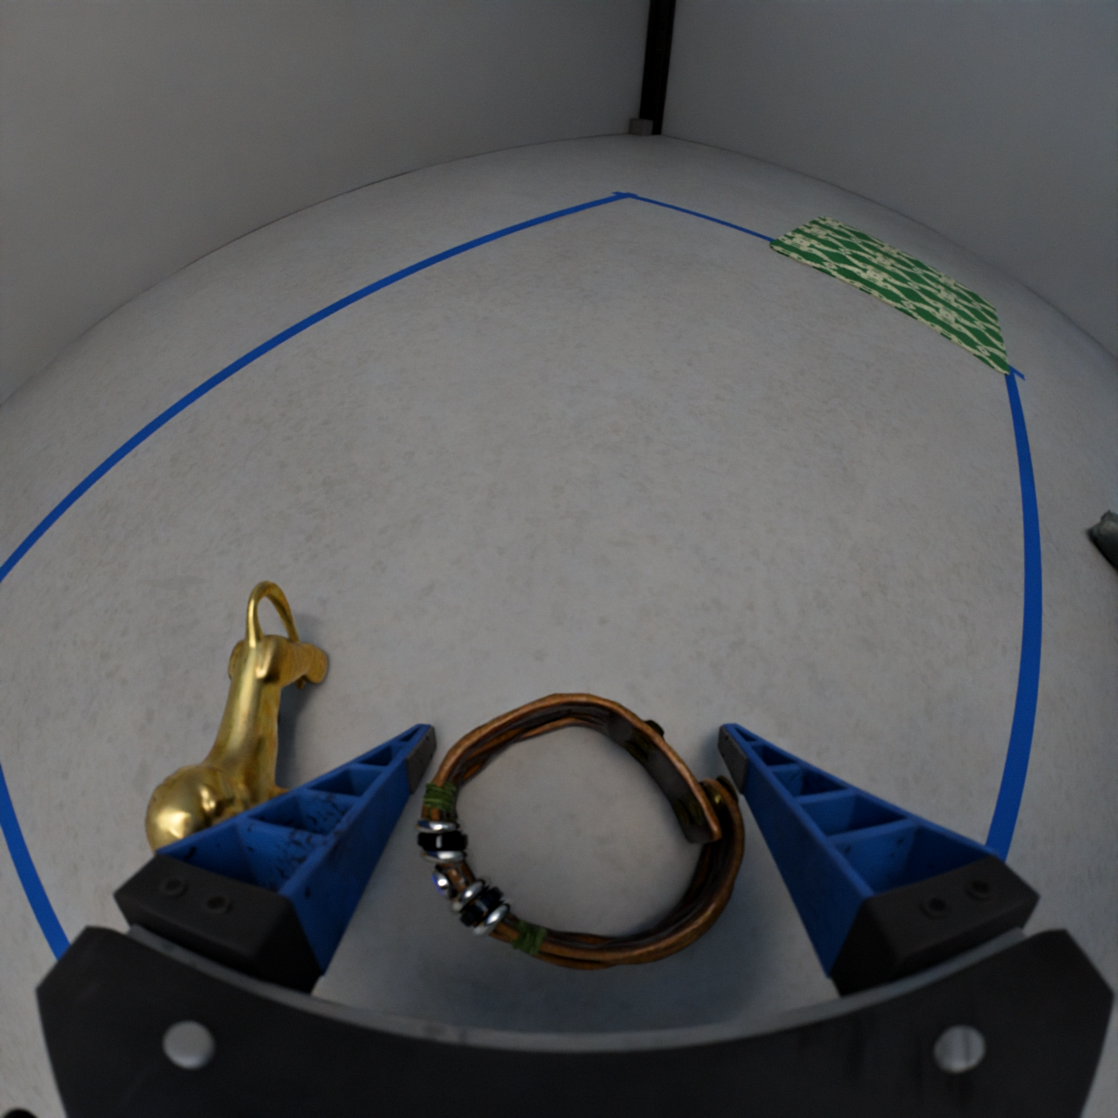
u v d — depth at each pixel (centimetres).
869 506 18.7
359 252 33.0
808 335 26.8
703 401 21.9
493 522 17.5
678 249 33.6
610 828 11.9
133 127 21.4
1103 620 15.5
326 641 14.7
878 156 56.7
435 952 9.8
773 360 24.6
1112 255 35.0
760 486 19.0
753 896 10.7
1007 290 46.7
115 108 18.2
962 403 24.5
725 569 16.6
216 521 17.3
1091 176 28.9
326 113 36.9
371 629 15.0
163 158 26.5
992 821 11.1
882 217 55.7
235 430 20.5
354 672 14.2
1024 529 18.6
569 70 56.0
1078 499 20.6
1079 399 29.5
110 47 12.6
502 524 17.5
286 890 5.1
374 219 38.4
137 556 16.2
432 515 17.6
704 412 21.4
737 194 48.3
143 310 31.2
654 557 16.8
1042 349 34.9
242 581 15.8
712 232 37.1
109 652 13.7
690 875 11.2
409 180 48.2
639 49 61.1
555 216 37.3
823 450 20.5
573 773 12.8
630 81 66.6
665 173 52.0
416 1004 8.9
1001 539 18.1
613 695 14.1
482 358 23.3
